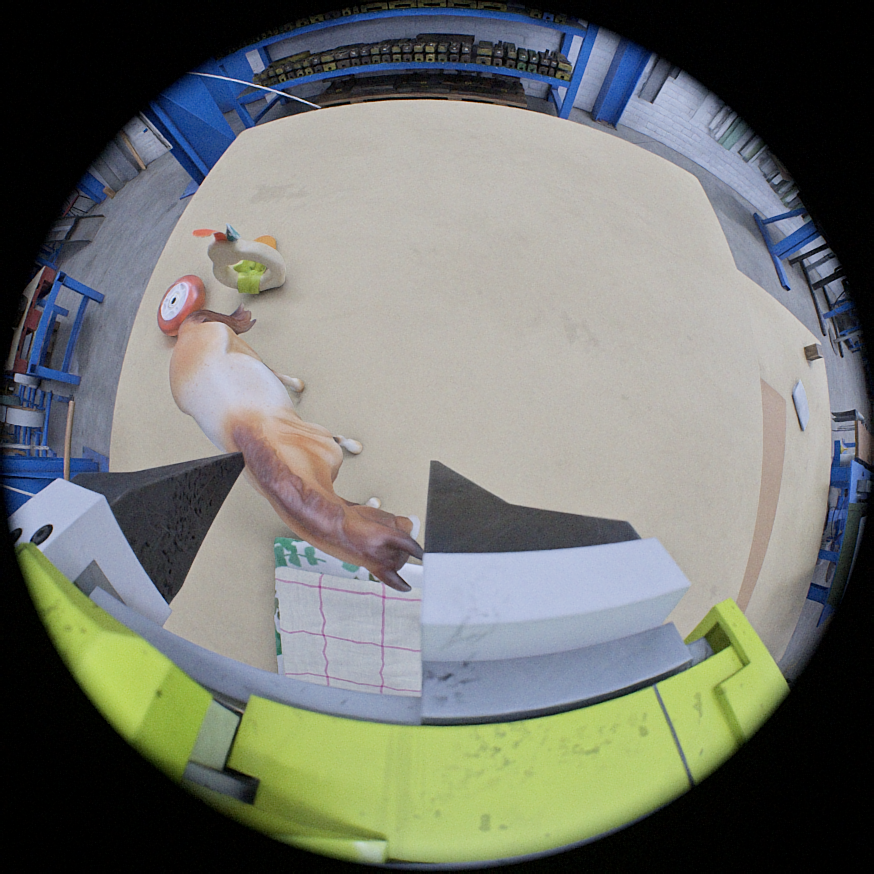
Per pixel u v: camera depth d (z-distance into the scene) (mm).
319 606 204
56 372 906
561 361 236
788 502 407
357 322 241
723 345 236
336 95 1178
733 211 1221
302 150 264
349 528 81
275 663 218
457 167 255
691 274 243
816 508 399
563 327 238
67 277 772
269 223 253
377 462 232
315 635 204
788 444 419
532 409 233
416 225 248
